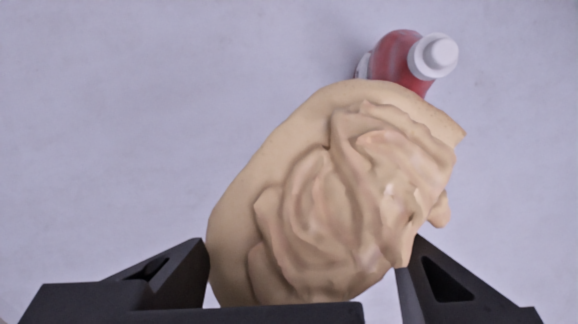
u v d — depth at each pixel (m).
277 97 0.442
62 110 0.451
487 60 0.429
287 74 0.438
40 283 0.479
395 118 0.120
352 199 0.119
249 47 0.436
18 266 0.477
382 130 0.112
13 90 0.450
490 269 0.459
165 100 0.446
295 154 0.140
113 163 0.457
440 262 0.112
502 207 0.449
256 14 0.431
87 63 0.443
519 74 0.430
